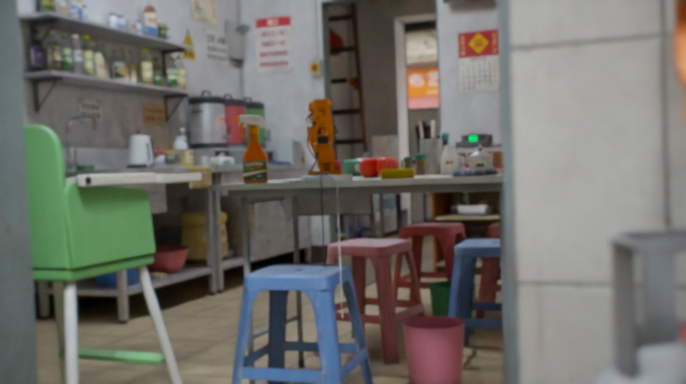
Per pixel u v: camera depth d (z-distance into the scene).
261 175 2.460
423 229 3.731
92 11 4.561
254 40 6.179
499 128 5.472
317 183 2.290
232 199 5.260
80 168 4.335
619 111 0.914
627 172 0.914
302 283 2.180
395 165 2.561
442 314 3.309
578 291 0.943
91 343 3.453
